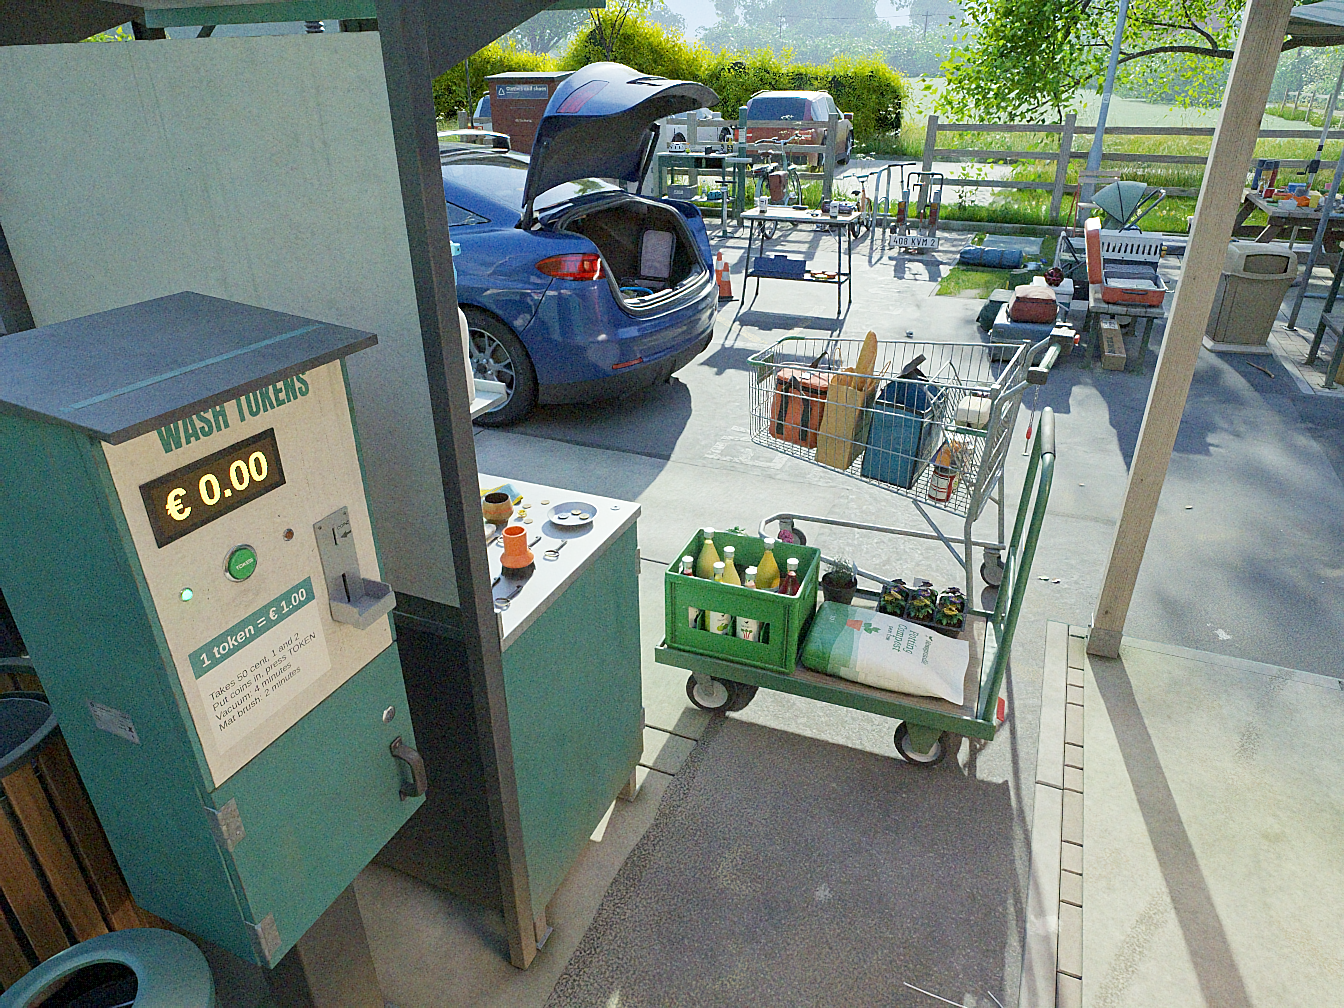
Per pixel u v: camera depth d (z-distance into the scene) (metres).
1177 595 3.283
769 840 2.246
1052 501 4.011
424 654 1.666
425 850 1.963
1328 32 7.830
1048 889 2.104
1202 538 3.684
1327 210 6.268
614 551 1.965
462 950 1.967
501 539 1.902
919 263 9.061
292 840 1.253
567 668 1.844
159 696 1.040
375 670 1.361
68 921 1.556
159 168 1.393
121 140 1.401
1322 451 4.522
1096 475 4.267
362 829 1.400
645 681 2.840
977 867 2.164
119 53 1.326
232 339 1.097
